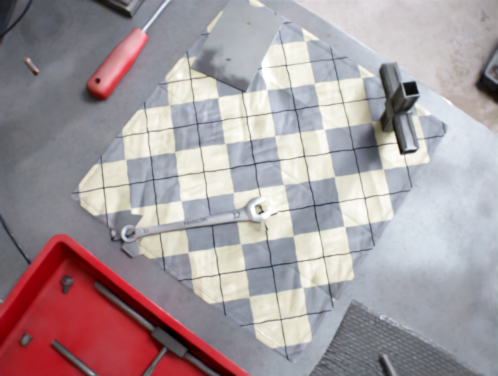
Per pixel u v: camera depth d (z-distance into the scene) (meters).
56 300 0.658
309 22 0.756
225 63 0.736
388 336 0.650
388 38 1.706
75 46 0.748
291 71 0.735
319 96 0.726
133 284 0.667
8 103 0.727
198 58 0.738
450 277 0.668
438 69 1.680
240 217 0.680
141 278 0.669
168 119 0.718
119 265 0.673
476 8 1.739
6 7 0.754
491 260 0.673
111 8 0.763
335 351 0.646
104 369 0.637
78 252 0.627
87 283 0.663
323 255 0.674
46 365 0.638
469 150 0.709
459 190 0.696
